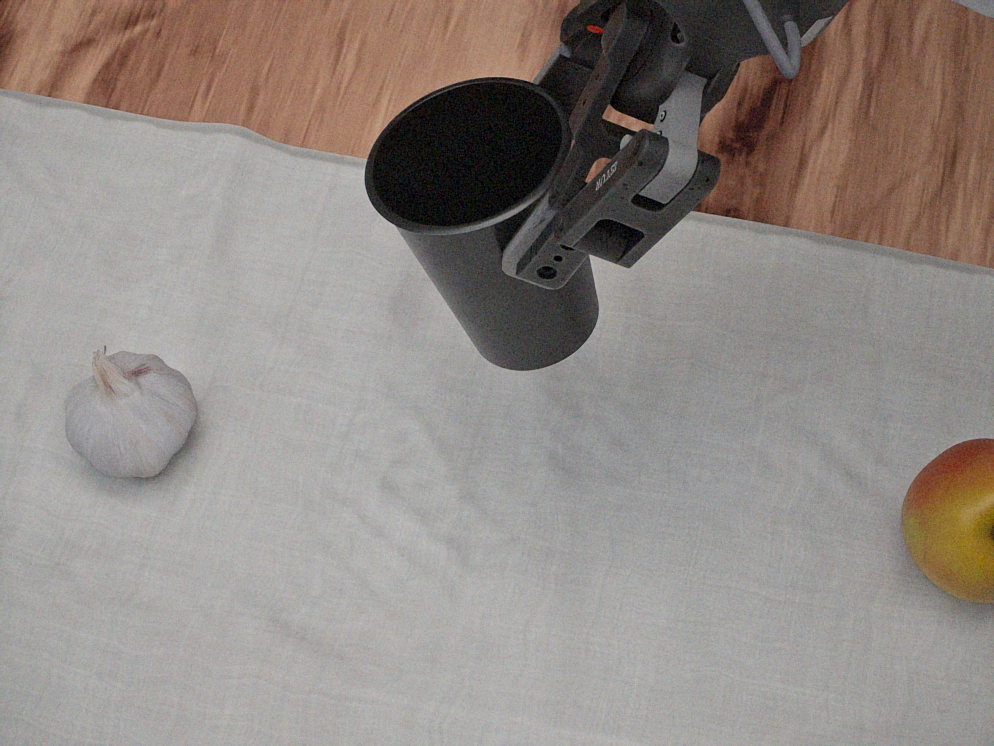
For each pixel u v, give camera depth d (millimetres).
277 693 821
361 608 844
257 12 990
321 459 876
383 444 878
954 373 884
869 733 809
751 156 941
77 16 994
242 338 905
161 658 829
